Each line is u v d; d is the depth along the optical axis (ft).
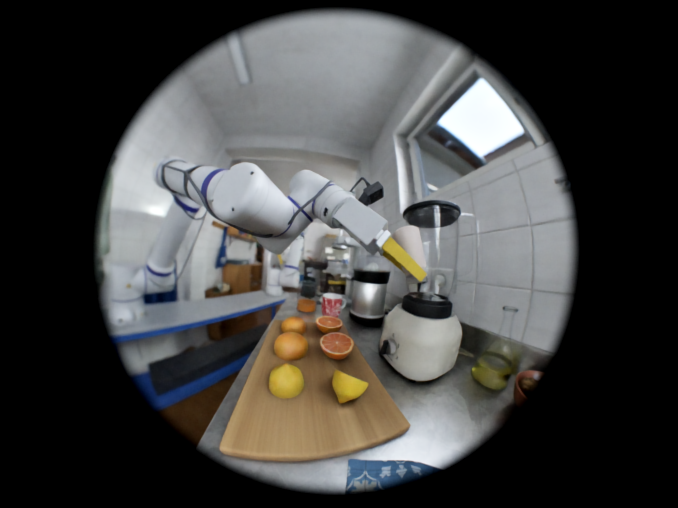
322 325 1.069
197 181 0.547
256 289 7.692
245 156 3.791
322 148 3.833
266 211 0.602
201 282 3.278
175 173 0.600
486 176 0.762
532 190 0.383
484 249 0.836
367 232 0.695
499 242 0.695
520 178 0.457
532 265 0.417
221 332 3.974
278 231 0.838
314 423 0.305
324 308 1.604
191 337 2.614
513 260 0.567
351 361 0.754
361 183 3.991
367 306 1.532
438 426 0.245
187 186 0.578
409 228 0.717
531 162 0.334
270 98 2.208
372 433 0.262
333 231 15.977
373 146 3.790
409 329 0.710
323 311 1.614
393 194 2.582
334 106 2.585
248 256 7.510
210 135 2.580
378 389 0.504
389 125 2.665
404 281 2.022
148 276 1.036
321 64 1.441
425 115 1.743
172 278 1.485
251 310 2.795
